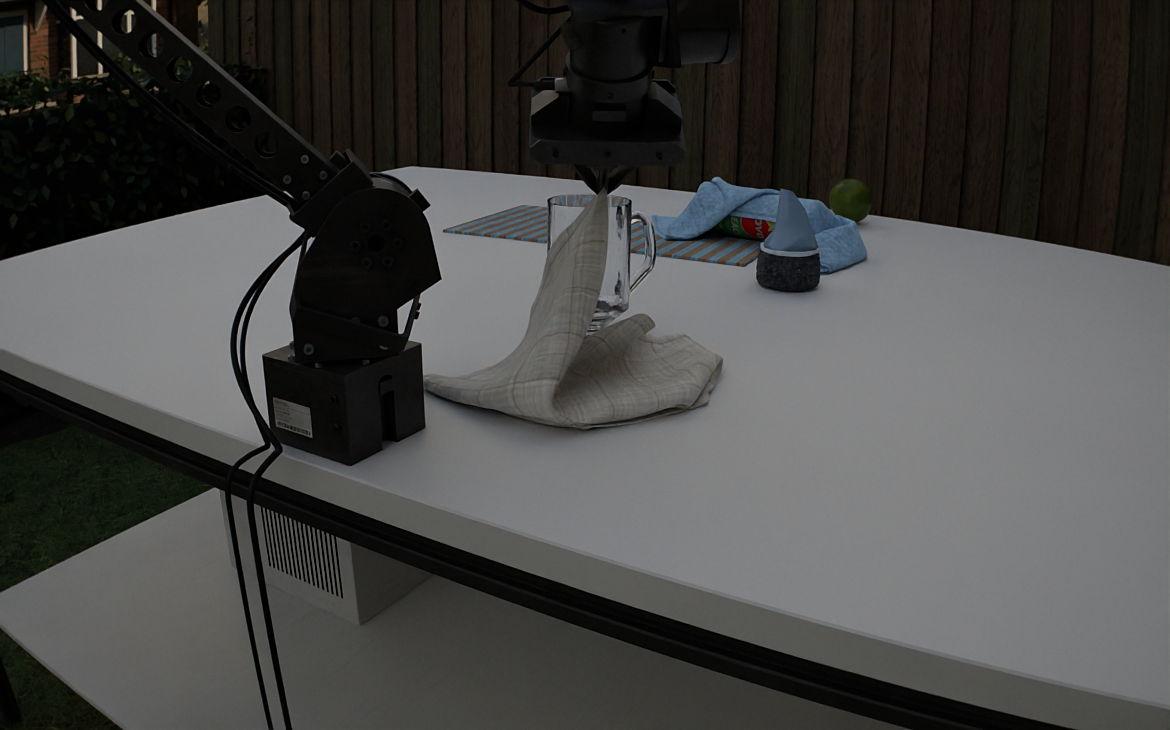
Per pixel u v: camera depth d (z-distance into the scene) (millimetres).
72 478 2308
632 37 632
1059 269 1301
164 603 1410
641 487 635
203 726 1144
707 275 1186
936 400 790
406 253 636
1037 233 2102
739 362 876
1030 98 2008
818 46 2250
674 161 690
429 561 641
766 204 1330
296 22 3121
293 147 615
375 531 671
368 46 2976
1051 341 960
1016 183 2091
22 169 2514
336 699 1222
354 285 634
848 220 1316
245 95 595
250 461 699
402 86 2958
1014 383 833
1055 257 1382
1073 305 1108
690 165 2528
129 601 1407
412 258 638
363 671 1284
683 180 2554
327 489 659
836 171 2321
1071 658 441
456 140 2906
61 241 2690
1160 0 1754
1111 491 621
